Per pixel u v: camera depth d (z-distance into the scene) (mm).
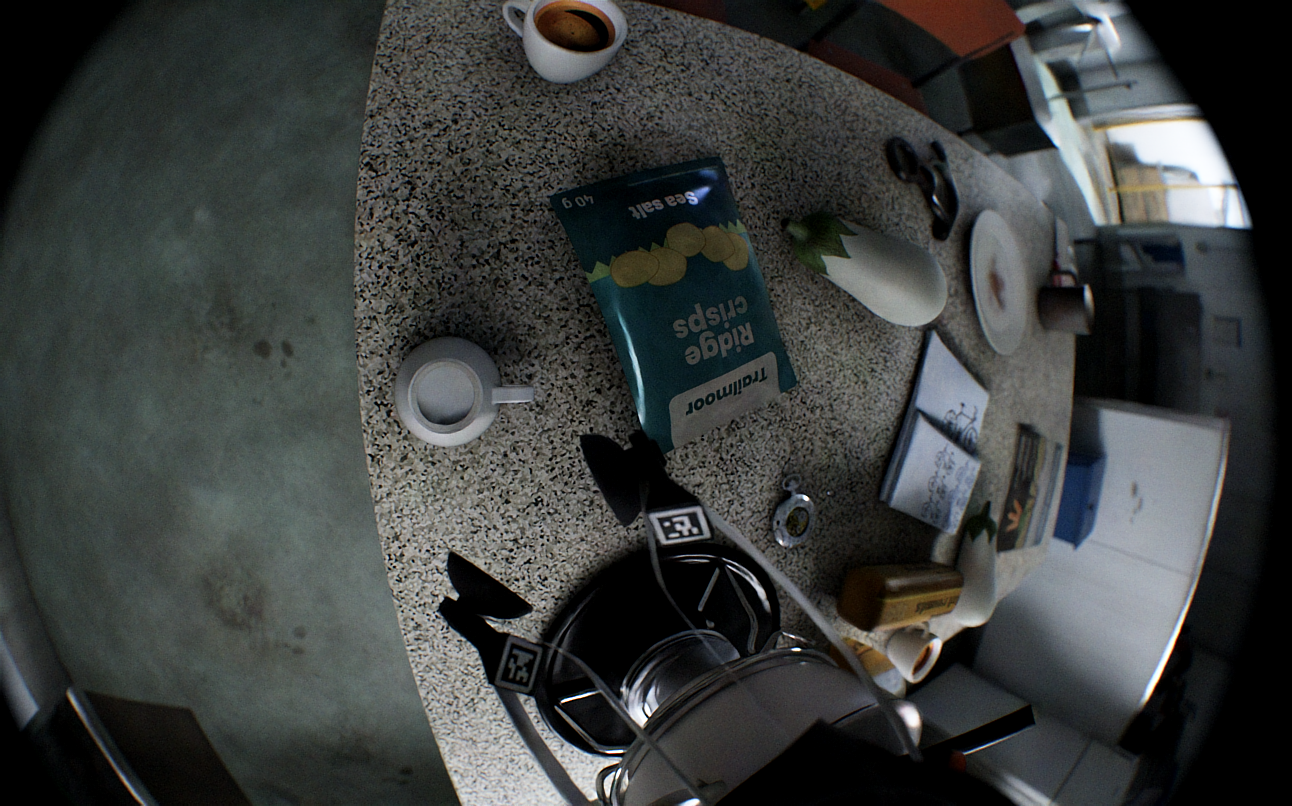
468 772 326
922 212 397
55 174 400
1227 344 1231
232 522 826
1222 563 1279
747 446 359
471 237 267
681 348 283
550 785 357
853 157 355
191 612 797
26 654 399
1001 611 1814
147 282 651
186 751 786
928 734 1622
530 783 349
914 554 472
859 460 407
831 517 406
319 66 700
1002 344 465
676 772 106
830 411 384
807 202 344
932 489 440
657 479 158
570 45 221
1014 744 1261
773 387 332
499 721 328
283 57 654
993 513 544
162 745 747
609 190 268
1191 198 1972
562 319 295
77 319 564
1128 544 1119
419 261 258
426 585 293
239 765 867
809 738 93
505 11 208
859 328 383
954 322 438
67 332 552
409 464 277
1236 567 1097
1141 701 843
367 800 1032
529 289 285
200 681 813
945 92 1378
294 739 933
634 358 284
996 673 1780
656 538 345
